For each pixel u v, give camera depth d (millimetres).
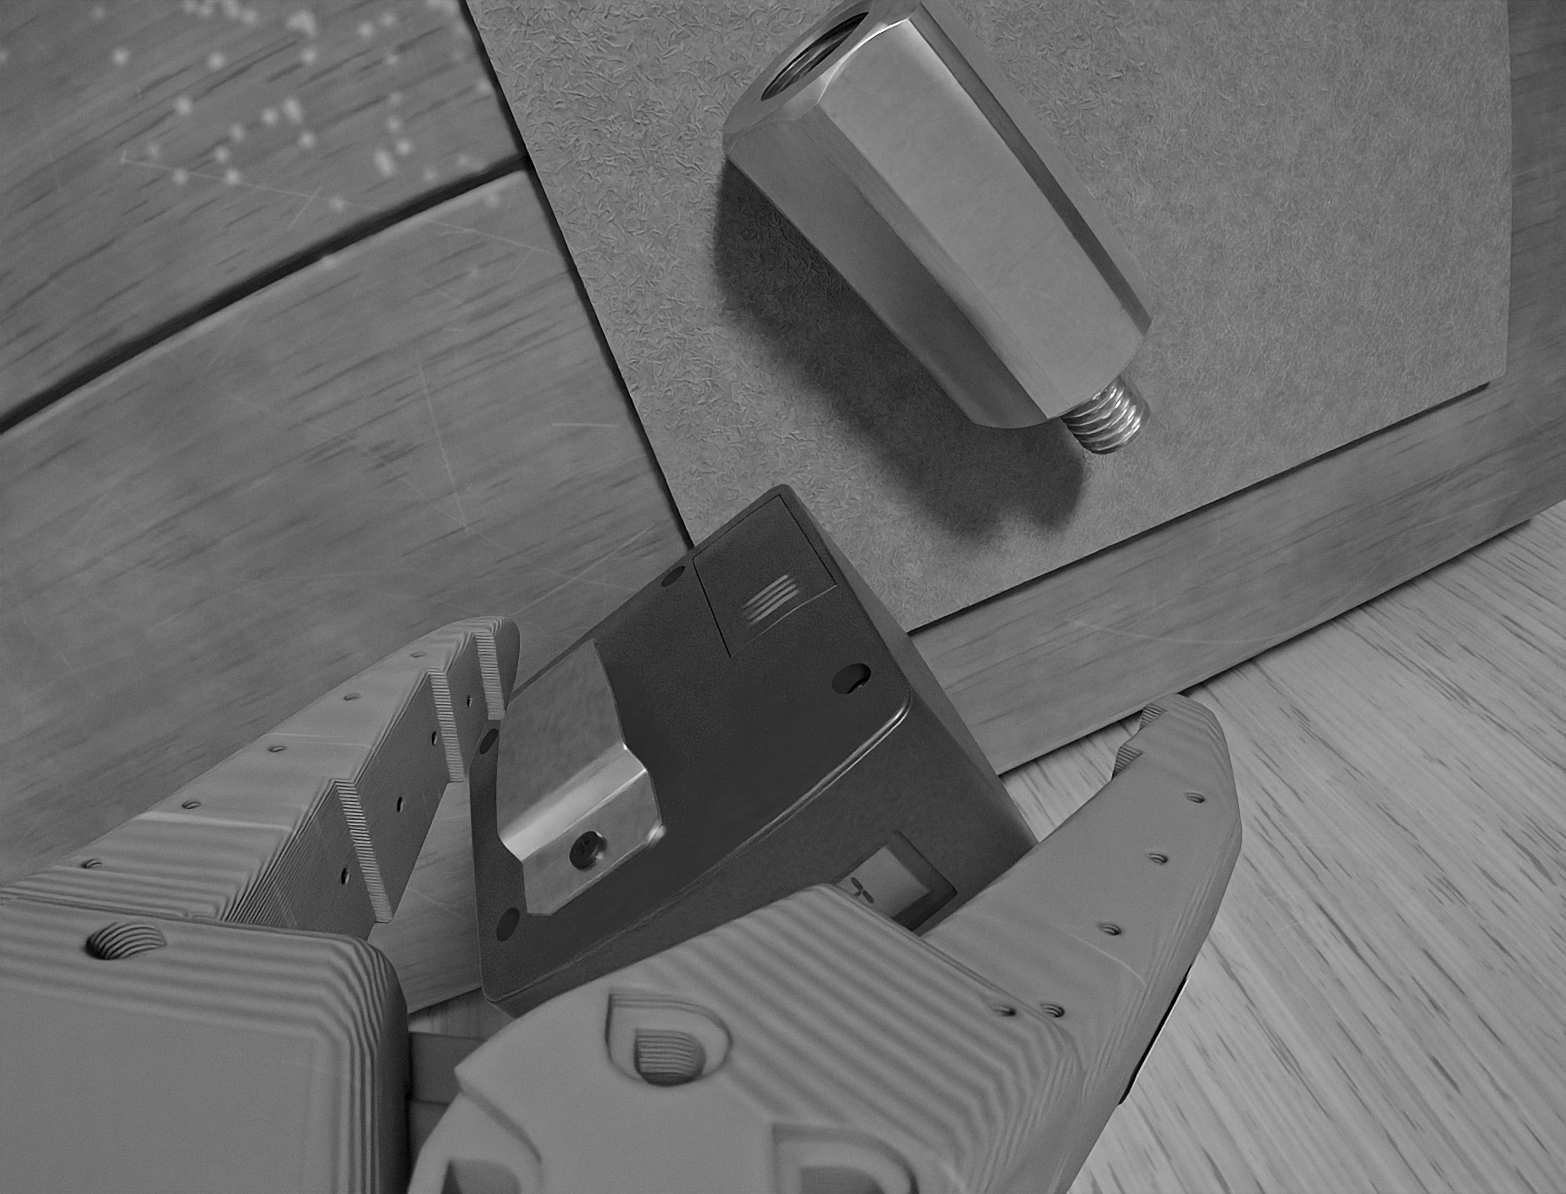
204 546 148
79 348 127
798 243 144
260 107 118
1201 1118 163
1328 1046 164
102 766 163
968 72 107
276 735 84
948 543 178
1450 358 184
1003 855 126
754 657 132
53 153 112
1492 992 159
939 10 107
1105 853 73
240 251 127
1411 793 200
